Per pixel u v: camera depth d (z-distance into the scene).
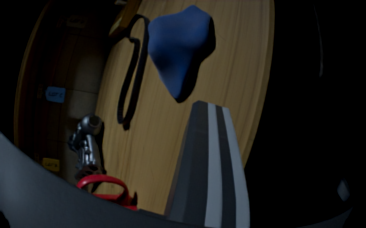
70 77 0.550
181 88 0.160
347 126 0.505
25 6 0.284
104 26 0.560
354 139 0.448
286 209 0.501
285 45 0.108
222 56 0.134
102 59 0.597
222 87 0.132
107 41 0.586
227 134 0.055
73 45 0.521
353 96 0.463
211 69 0.144
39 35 0.402
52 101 0.532
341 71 0.530
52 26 0.443
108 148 0.384
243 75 0.116
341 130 0.542
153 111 0.219
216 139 0.051
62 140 0.585
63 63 0.520
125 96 0.319
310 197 0.634
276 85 0.109
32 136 0.507
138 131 0.249
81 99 0.594
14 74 0.386
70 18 0.440
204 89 0.148
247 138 0.108
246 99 0.112
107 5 0.534
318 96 0.463
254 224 0.204
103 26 0.558
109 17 0.557
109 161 0.368
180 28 0.148
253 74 0.109
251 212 0.180
